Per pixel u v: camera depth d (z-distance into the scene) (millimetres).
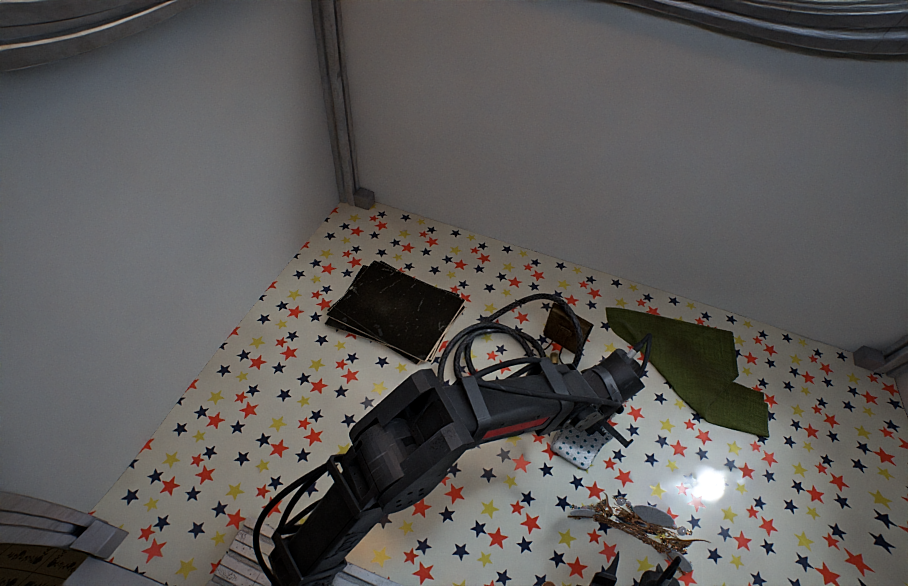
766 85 768
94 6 516
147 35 610
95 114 580
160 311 795
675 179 953
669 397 994
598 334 1077
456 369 981
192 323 884
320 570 578
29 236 558
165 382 858
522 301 1050
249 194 924
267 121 902
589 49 831
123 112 612
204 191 807
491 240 1232
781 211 918
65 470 708
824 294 1014
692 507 858
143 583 724
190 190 775
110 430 760
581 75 870
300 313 1053
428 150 1107
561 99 915
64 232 590
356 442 493
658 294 1162
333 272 1129
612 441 927
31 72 522
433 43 920
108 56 575
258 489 824
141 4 563
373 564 767
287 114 952
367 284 1090
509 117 979
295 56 911
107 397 735
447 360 1008
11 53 476
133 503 788
